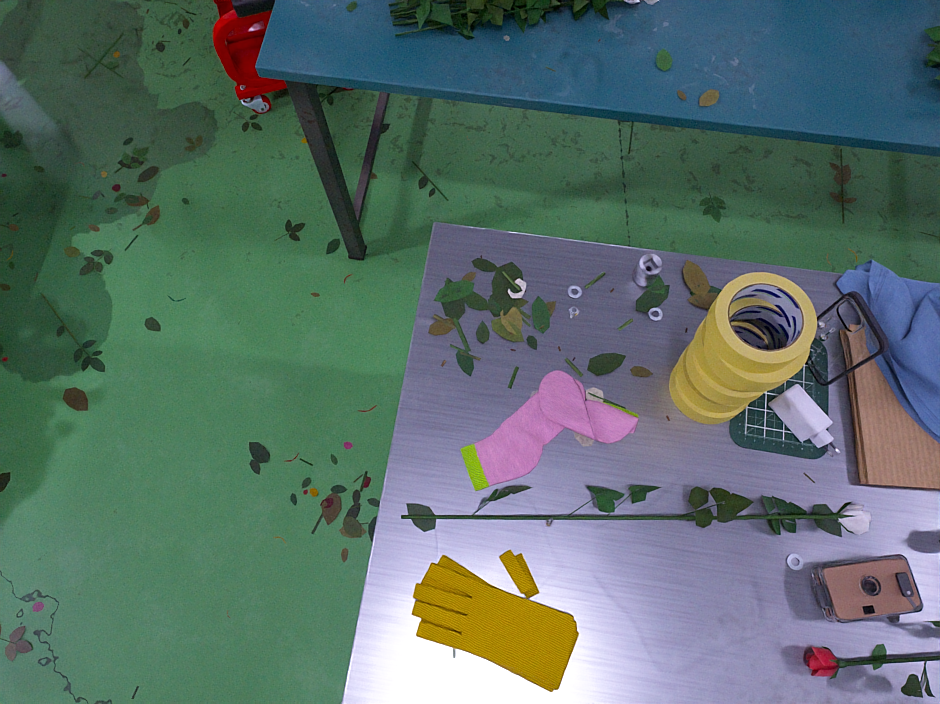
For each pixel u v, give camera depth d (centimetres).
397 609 91.2
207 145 210.8
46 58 222.7
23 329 192.3
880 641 88.8
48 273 197.8
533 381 101.0
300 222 201.5
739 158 205.4
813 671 87.2
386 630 90.4
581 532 93.9
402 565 93.0
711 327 78.3
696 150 206.6
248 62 209.8
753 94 118.9
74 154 210.7
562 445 97.9
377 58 123.1
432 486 96.4
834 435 97.5
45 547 173.0
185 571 170.4
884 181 201.8
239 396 184.7
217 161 208.9
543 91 120.1
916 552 92.2
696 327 103.2
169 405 184.3
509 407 99.8
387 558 93.4
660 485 95.8
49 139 212.6
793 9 124.7
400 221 200.9
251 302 193.5
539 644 88.4
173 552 171.9
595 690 87.6
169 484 177.4
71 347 190.3
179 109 215.3
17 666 164.3
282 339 189.7
